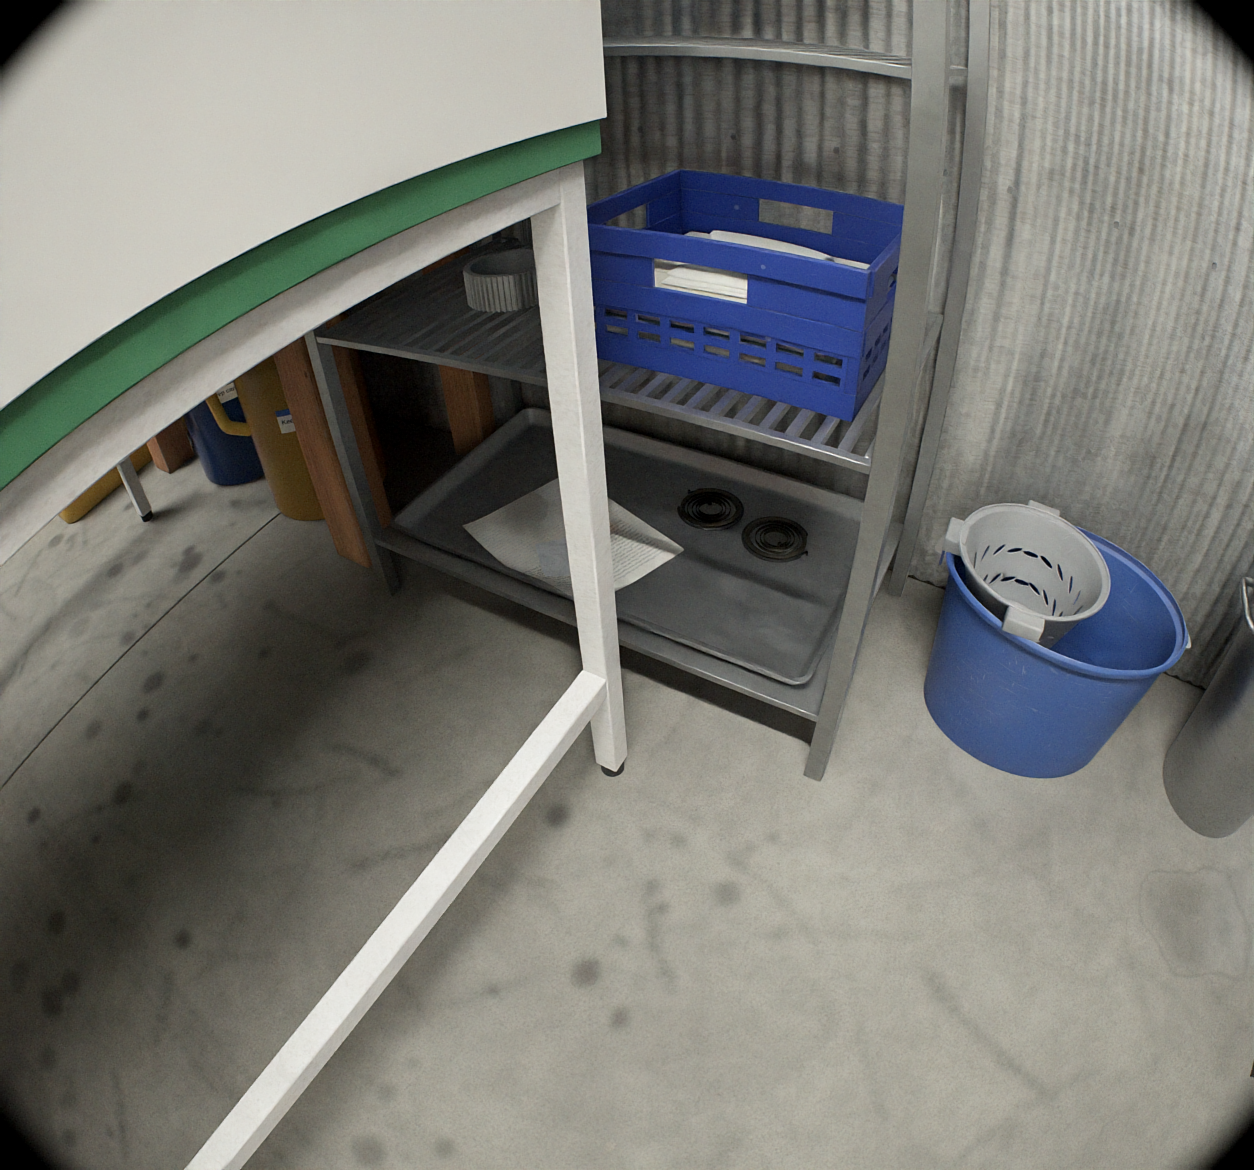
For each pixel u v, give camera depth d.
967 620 0.885
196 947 0.806
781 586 1.070
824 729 0.912
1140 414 0.839
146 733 1.069
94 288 0.217
